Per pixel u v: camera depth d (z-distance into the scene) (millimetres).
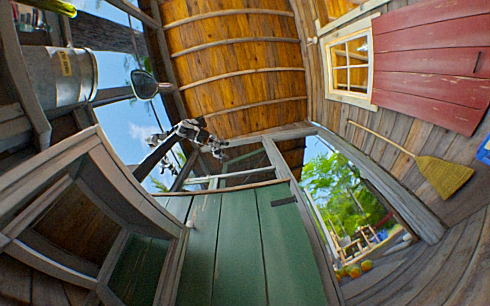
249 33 1267
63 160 59
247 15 1066
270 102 1894
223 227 399
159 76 1399
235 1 886
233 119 2040
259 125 2179
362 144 908
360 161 838
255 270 240
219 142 807
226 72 1602
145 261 268
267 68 1573
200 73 1538
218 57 1446
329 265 330
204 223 427
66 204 184
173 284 160
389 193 450
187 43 1217
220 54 1423
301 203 744
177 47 1216
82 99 206
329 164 7859
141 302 126
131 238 359
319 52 1086
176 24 956
